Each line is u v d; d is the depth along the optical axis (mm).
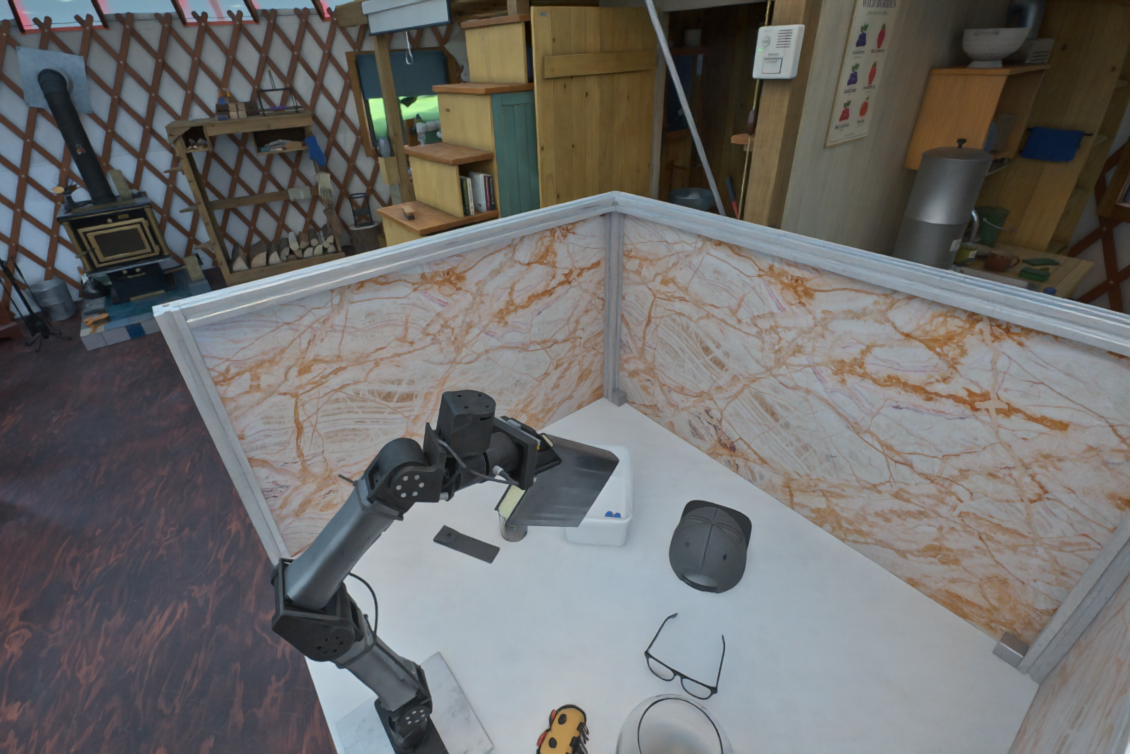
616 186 3067
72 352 4114
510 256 1334
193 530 2467
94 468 2888
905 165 2098
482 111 2548
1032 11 2125
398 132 4673
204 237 5545
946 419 964
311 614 635
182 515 2554
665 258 1403
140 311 4431
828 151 1697
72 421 3291
